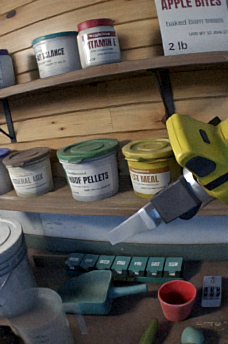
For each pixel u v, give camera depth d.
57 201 0.774
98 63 0.591
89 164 0.697
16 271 0.740
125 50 0.761
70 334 0.669
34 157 0.791
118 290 0.750
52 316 0.748
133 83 0.787
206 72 0.705
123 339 0.631
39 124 0.943
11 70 0.750
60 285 0.899
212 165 0.256
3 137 1.020
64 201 0.767
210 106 0.735
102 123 0.864
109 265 0.894
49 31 0.809
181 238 0.909
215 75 0.699
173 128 0.273
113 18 0.733
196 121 0.291
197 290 0.765
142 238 0.961
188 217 0.327
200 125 0.287
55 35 0.638
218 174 0.263
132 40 0.741
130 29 0.730
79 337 0.655
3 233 0.790
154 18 0.699
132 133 0.843
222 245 0.851
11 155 0.873
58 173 0.987
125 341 0.623
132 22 0.722
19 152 0.901
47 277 0.951
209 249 0.871
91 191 0.725
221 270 0.826
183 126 0.268
